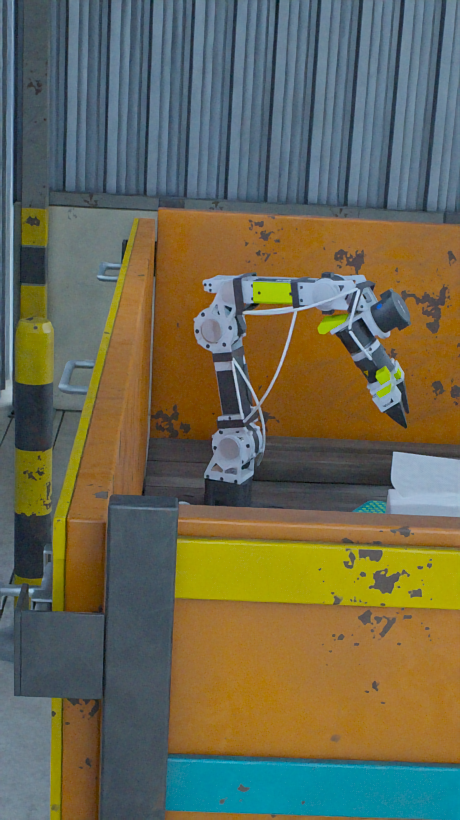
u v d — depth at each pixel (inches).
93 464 56.19
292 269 126.69
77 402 279.62
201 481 119.83
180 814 52.27
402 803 51.87
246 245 125.85
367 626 49.98
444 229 125.91
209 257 126.10
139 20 258.17
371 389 103.37
